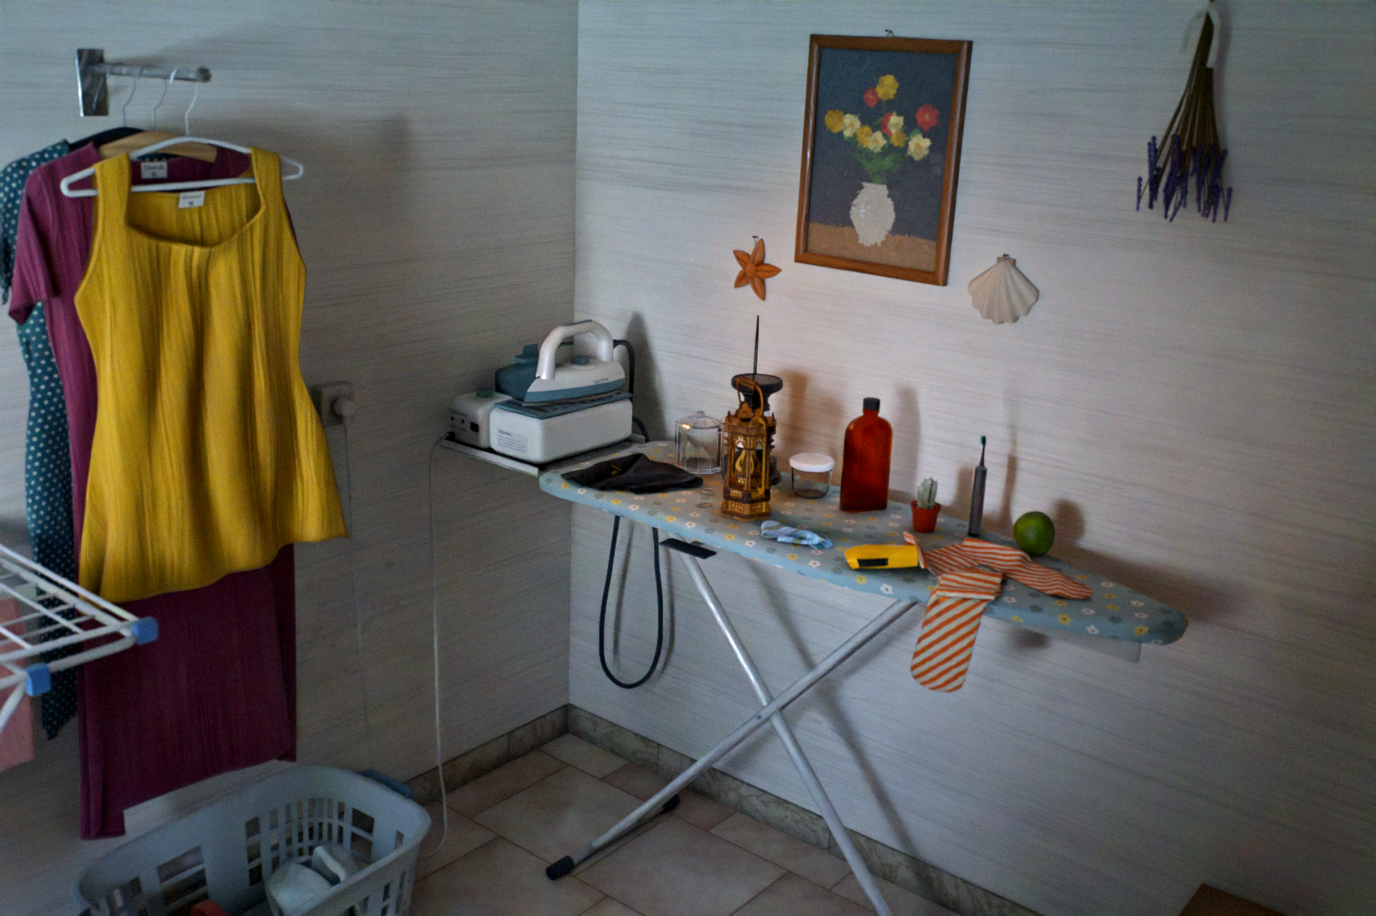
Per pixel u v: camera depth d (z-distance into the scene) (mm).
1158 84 2190
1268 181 2113
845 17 2531
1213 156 2141
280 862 2730
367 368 2709
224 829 2619
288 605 2449
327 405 2607
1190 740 2385
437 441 2801
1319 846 2276
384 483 2808
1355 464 2116
